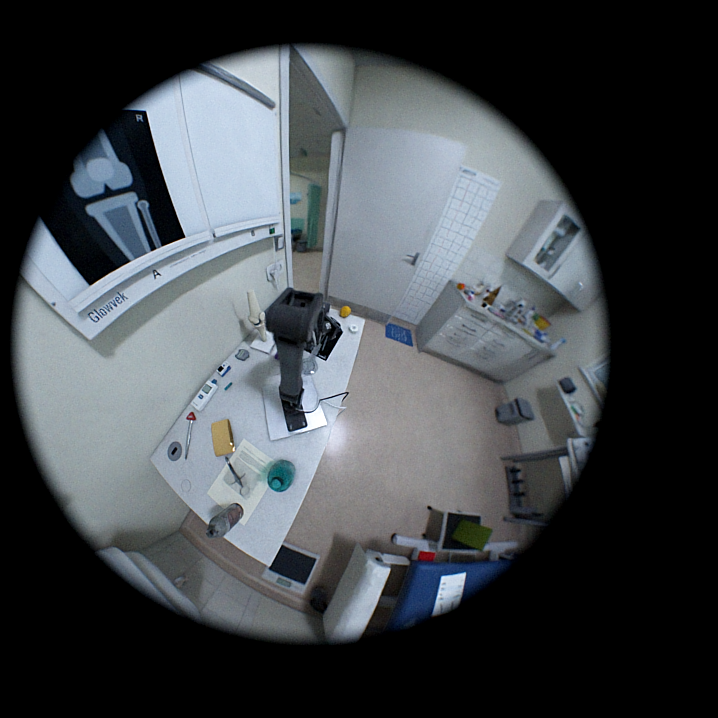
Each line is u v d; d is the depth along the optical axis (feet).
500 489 1.810
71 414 0.377
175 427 1.387
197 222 0.871
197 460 1.198
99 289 0.430
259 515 0.939
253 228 1.456
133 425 0.906
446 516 1.540
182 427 1.406
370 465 2.981
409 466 2.867
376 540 1.788
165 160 0.407
